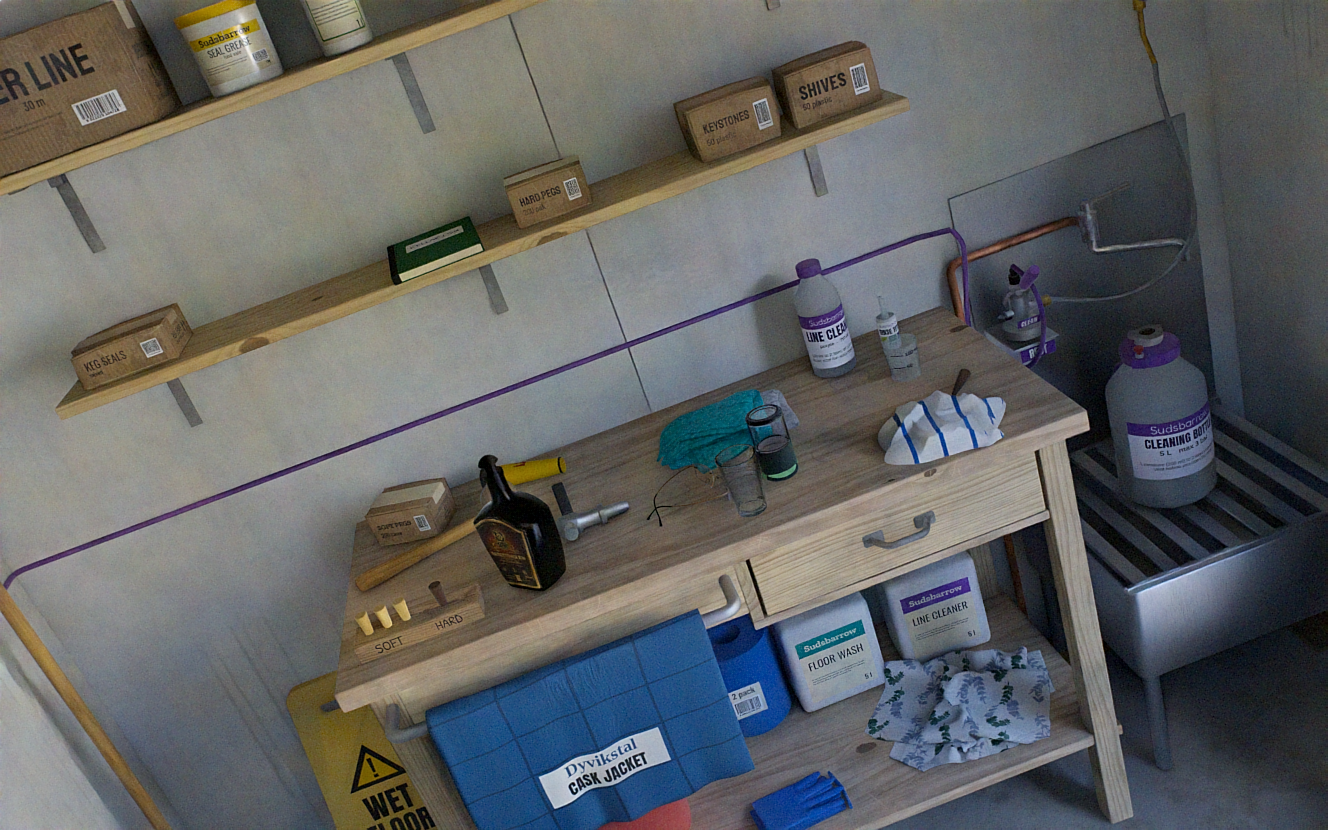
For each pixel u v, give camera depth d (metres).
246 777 2.343
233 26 1.641
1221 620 2.043
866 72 1.836
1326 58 1.831
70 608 2.126
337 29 1.689
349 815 2.334
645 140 1.986
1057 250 2.207
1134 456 2.109
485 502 1.953
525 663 1.748
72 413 1.771
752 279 2.124
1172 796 2.134
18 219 1.846
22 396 1.958
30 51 1.576
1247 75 2.035
